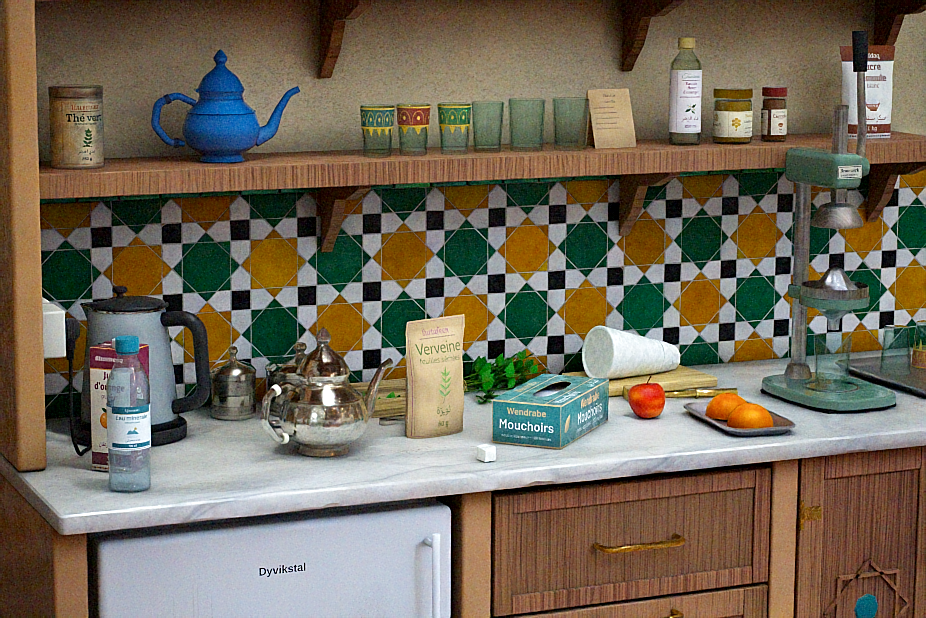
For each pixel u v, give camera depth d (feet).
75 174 11.056
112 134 11.884
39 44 11.651
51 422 11.877
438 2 12.532
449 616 11.033
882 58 13.331
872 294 14.008
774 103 13.006
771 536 11.747
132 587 10.322
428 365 11.502
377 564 10.819
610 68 13.039
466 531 10.991
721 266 13.524
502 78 12.766
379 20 12.404
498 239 12.880
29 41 10.441
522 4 12.746
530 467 10.937
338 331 12.560
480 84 12.715
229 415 11.933
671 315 13.433
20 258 10.583
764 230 13.611
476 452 11.241
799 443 11.546
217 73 11.616
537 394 11.810
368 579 10.812
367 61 12.413
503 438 11.416
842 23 13.646
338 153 12.215
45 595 10.344
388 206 12.571
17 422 10.711
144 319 11.296
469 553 11.017
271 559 10.586
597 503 11.269
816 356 13.884
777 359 13.777
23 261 10.591
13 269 10.586
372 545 10.793
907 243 14.060
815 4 13.546
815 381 12.685
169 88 11.973
